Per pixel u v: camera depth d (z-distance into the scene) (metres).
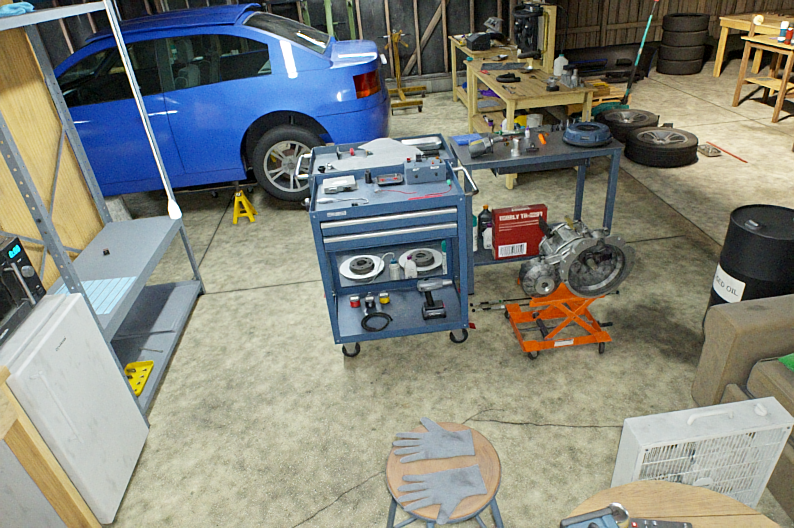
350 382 2.627
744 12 9.939
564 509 1.934
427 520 1.331
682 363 2.530
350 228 2.352
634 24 9.842
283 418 2.455
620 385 2.445
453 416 2.376
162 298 3.253
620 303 2.989
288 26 5.014
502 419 2.335
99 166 4.038
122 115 3.873
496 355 2.705
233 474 2.201
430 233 2.402
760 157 4.661
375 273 3.205
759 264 2.310
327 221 2.329
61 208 2.777
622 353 2.631
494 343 2.787
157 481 2.199
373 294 3.046
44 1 6.718
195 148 4.035
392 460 1.482
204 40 4.666
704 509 1.399
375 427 2.360
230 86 3.870
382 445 2.269
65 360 1.839
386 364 2.720
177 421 2.493
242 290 3.470
